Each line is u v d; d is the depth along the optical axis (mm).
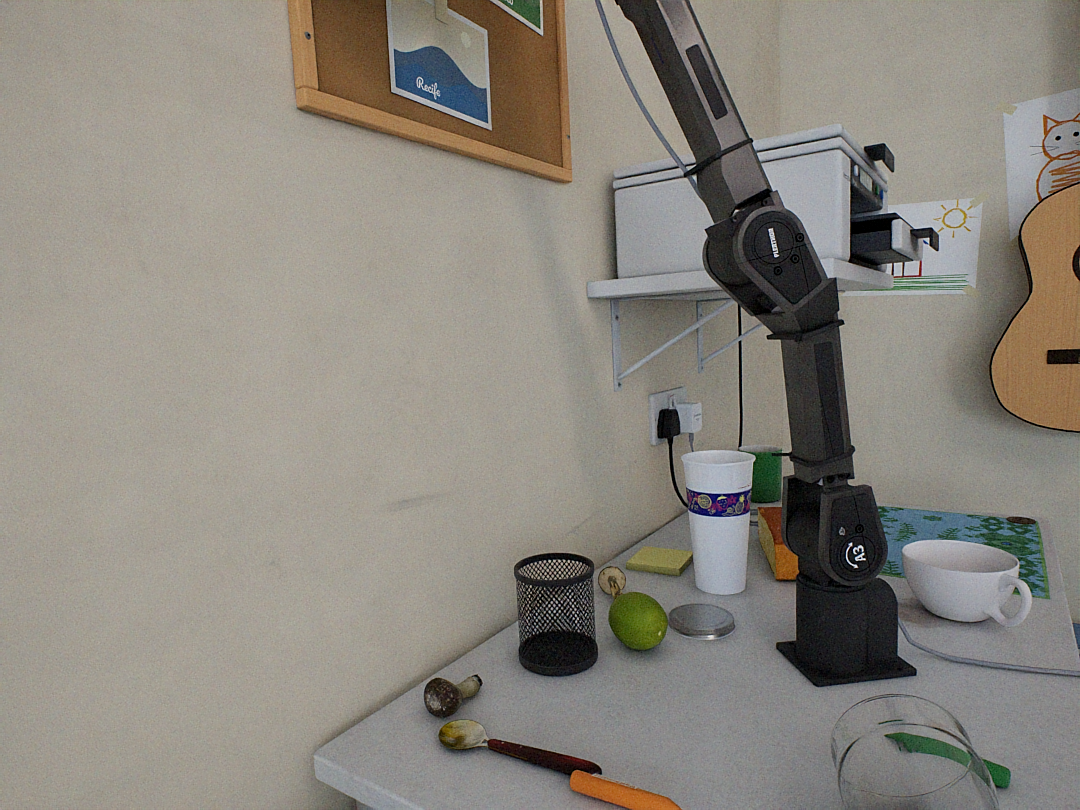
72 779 425
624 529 1045
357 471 608
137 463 452
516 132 777
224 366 501
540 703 610
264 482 531
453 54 685
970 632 701
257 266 522
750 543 1017
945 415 1577
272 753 543
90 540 430
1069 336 1312
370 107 593
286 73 538
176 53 467
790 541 662
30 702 405
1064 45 1375
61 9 410
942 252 1539
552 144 839
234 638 513
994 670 625
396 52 621
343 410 593
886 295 1615
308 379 562
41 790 411
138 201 449
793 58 1666
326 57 559
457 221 710
